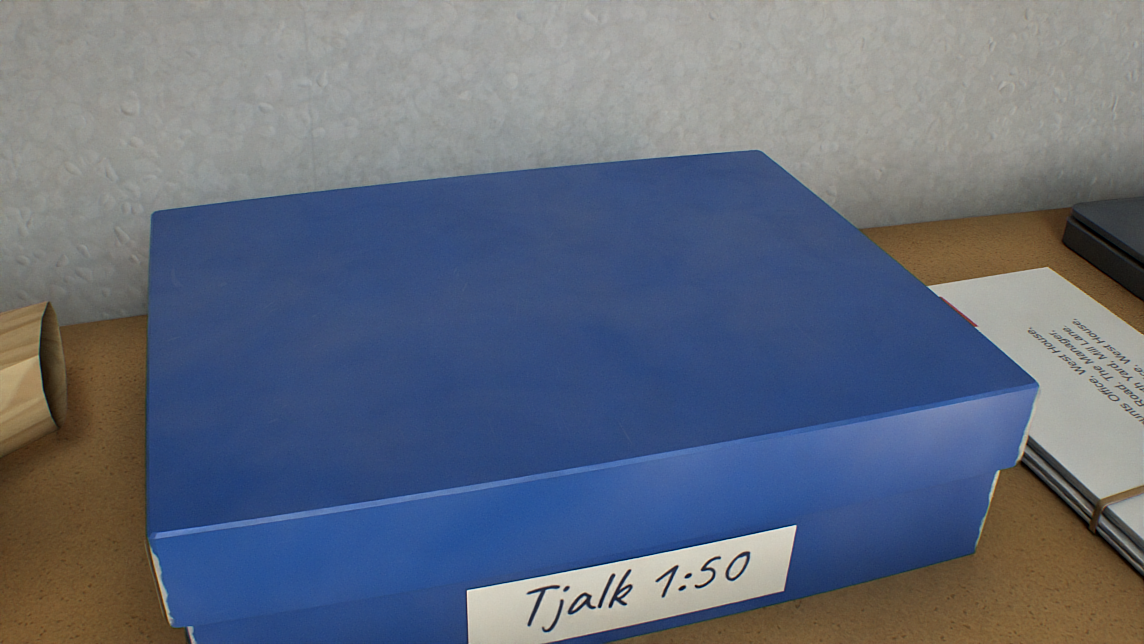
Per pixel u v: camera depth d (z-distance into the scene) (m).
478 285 0.374
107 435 0.414
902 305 0.369
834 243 0.410
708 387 0.324
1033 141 0.601
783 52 0.528
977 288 0.507
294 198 0.434
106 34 0.431
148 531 0.262
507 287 0.374
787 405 0.316
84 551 0.356
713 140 0.541
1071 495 0.382
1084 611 0.340
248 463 0.287
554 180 0.454
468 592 0.303
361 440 0.297
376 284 0.374
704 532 0.314
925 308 0.368
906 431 0.319
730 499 0.311
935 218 0.607
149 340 0.339
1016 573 0.357
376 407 0.311
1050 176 0.618
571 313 0.359
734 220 0.424
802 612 0.342
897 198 0.592
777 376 0.329
